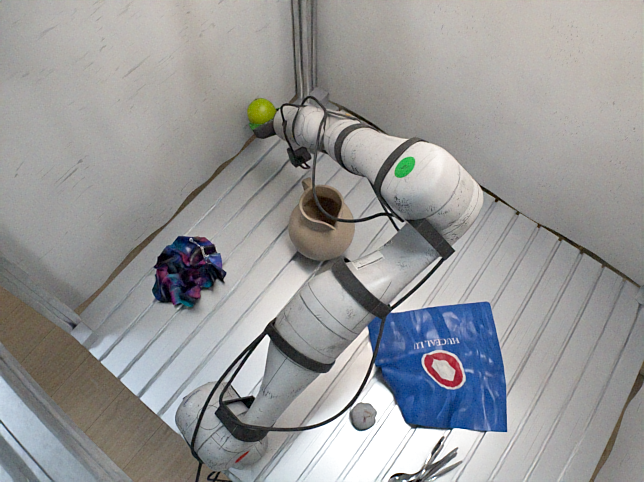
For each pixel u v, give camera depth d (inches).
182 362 39.33
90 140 32.19
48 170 30.64
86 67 28.30
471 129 42.78
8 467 7.02
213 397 25.12
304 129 31.41
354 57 45.47
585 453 36.18
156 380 38.59
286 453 36.25
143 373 38.82
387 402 38.13
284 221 45.53
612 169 36.07
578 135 35.71
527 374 39.19
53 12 24.28
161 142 38.93
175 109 37.88
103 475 7.26
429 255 22.73
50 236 33.73
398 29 39.49
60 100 28.23
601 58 30.20
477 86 38.79
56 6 24.21
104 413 63.41
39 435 7.23
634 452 32.65
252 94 45.83
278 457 36.53
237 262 43.55
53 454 7.11
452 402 36.92
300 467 35.79
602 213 40.10
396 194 21.41
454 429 37.18
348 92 49.88
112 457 60.79
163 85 35.23
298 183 48.05
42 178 30.56
